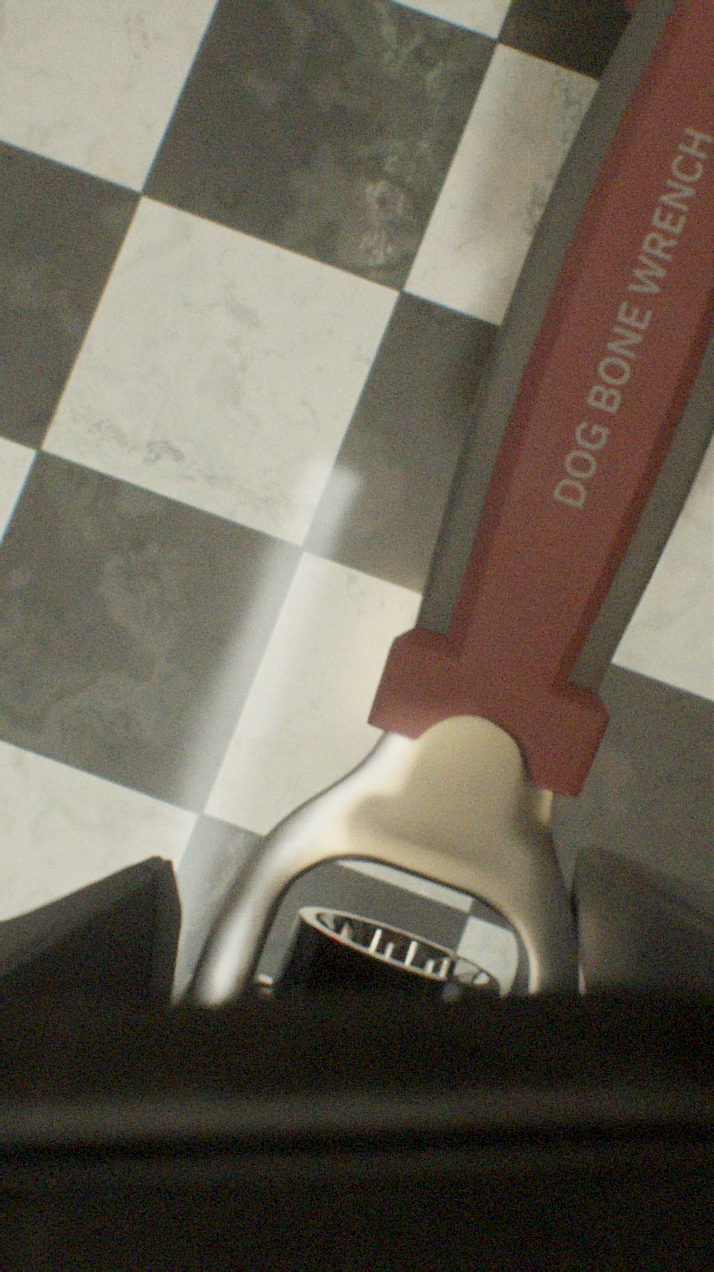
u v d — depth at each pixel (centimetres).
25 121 25.5
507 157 25.7
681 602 25.2
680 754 25.0
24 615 24.9
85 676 24.8
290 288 25.4
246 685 24.9
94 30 25.7
